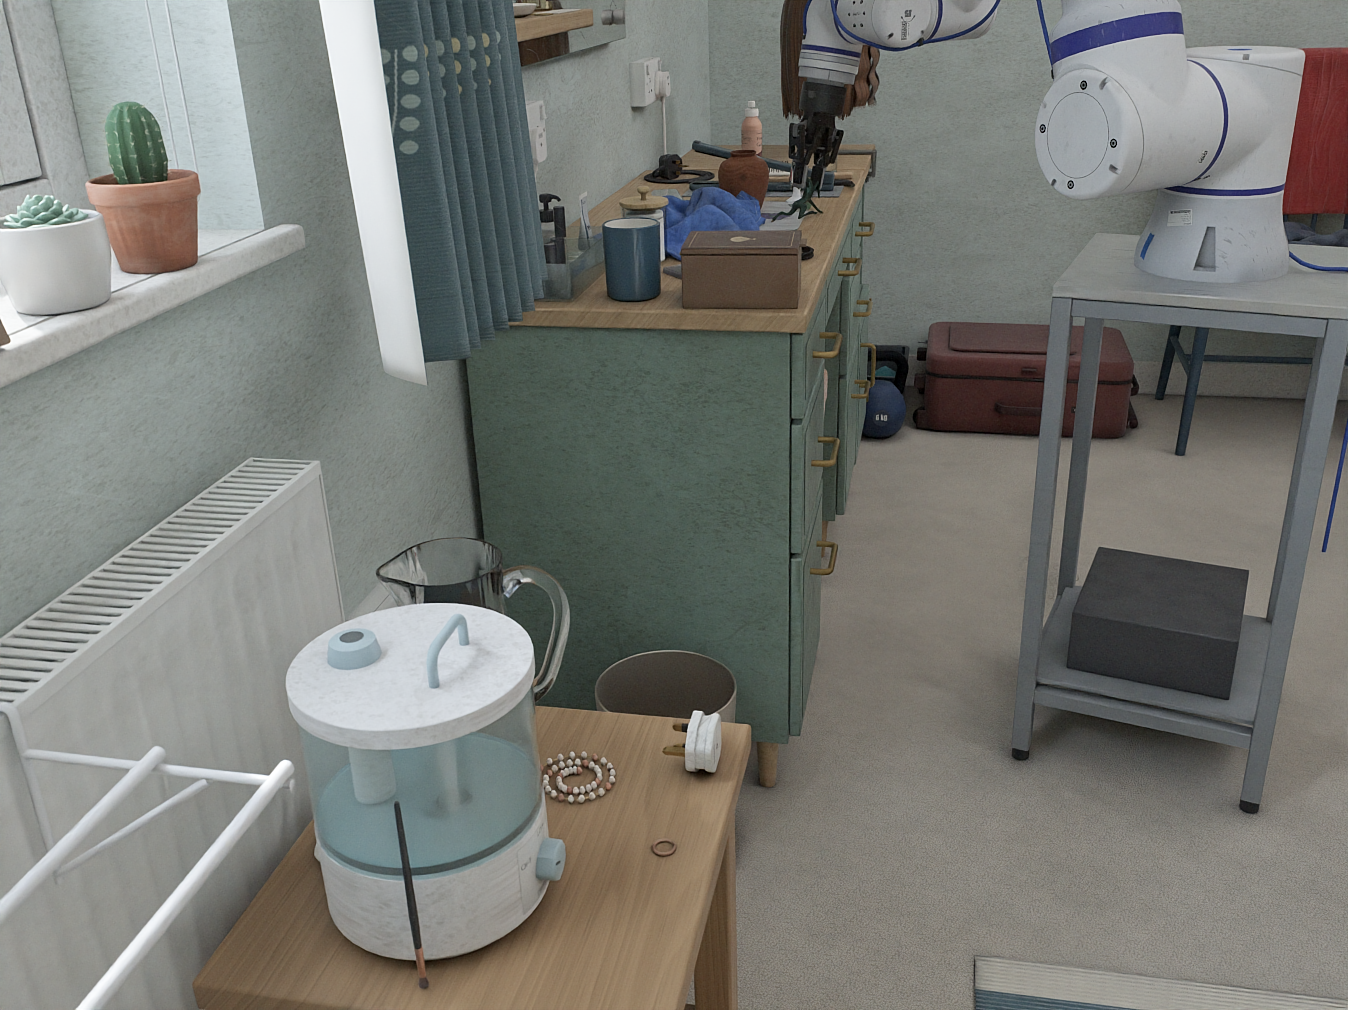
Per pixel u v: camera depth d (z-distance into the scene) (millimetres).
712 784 1119
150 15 1158
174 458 1096
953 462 3117
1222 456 3096
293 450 1300
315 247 1323
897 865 1754
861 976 1567
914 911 1669
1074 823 1825
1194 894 1681
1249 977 1544
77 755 765
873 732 2054
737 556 1756
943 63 3307
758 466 1695
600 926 959
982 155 3380
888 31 1902
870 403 3229
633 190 2466
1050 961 1579
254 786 1069
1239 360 3186
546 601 1851
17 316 936
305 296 1307
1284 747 1979
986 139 3362
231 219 1224
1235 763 1945
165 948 943
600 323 1645
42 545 937
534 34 1463
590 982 907
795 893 1708
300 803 1152
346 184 1384
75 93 1204
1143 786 1899
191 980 989
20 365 866
